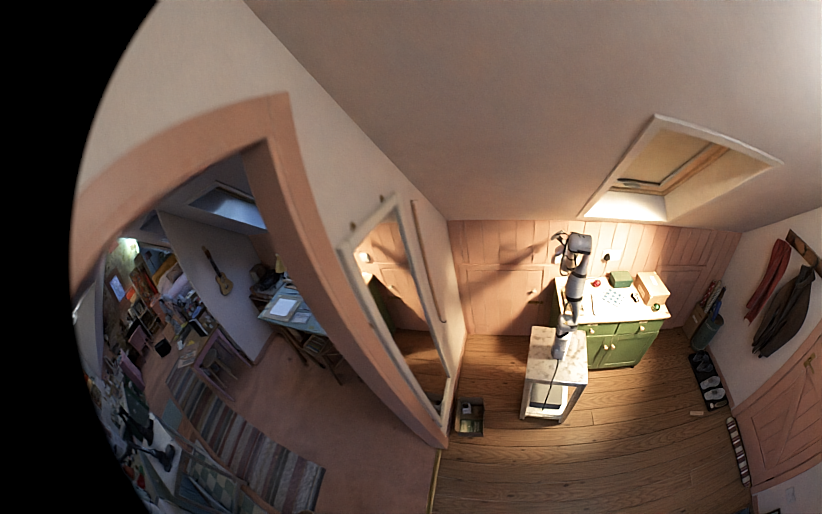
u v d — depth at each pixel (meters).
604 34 0.315
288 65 0.295
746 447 0.931
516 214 1.573
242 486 0.749
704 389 1.599
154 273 1.859
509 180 1.071
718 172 0.884
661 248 1.710
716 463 0.995
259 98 0.250
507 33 0.348
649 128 0.578
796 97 0.180
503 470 1.388
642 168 1.226
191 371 1.494
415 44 0.364
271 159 0.332
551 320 2.125
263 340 2.123
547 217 1.613
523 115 0.622
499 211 1.521
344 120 0.553
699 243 1.635
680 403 1.575
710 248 1.647
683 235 1.615
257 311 2.085
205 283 1.336
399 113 0.596
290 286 1.909
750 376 1.210
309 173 0.459
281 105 0.312
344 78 0.420
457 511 1.122
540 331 1.532
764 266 1.227
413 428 1.212
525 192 1.204
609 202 1.513
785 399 0.726
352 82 0.441
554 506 1.120
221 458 0.848
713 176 0.931
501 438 1.602
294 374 1.945
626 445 1.410
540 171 0.970
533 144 0.773
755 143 0.455
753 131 0.410
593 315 1.599
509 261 1.903
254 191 0.373
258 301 2.086
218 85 0.152
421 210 1.240
